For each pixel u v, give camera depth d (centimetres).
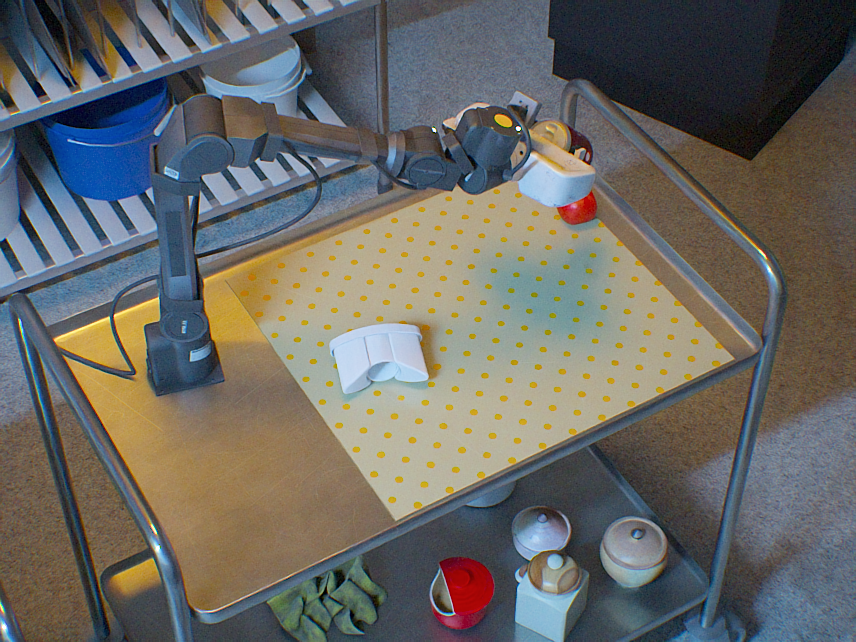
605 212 241.1
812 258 352.3
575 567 250.6
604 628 257.5
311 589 258.5
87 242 333.6
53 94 303.5
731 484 243.4
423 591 262.5
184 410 214.6
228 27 317.9
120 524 303.4
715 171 372.4
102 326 225.3
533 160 203.5
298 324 225.0
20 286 328.2
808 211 362.8
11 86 305.2
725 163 374.3
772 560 297.1
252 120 190.5
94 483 310.2
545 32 409.7
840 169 372.6
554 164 205.5
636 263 233.2
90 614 289.6
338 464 208.1
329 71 399.0
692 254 353.3
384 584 263.5
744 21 351.1
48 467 313.0
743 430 234.2
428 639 256.2
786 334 336.6
